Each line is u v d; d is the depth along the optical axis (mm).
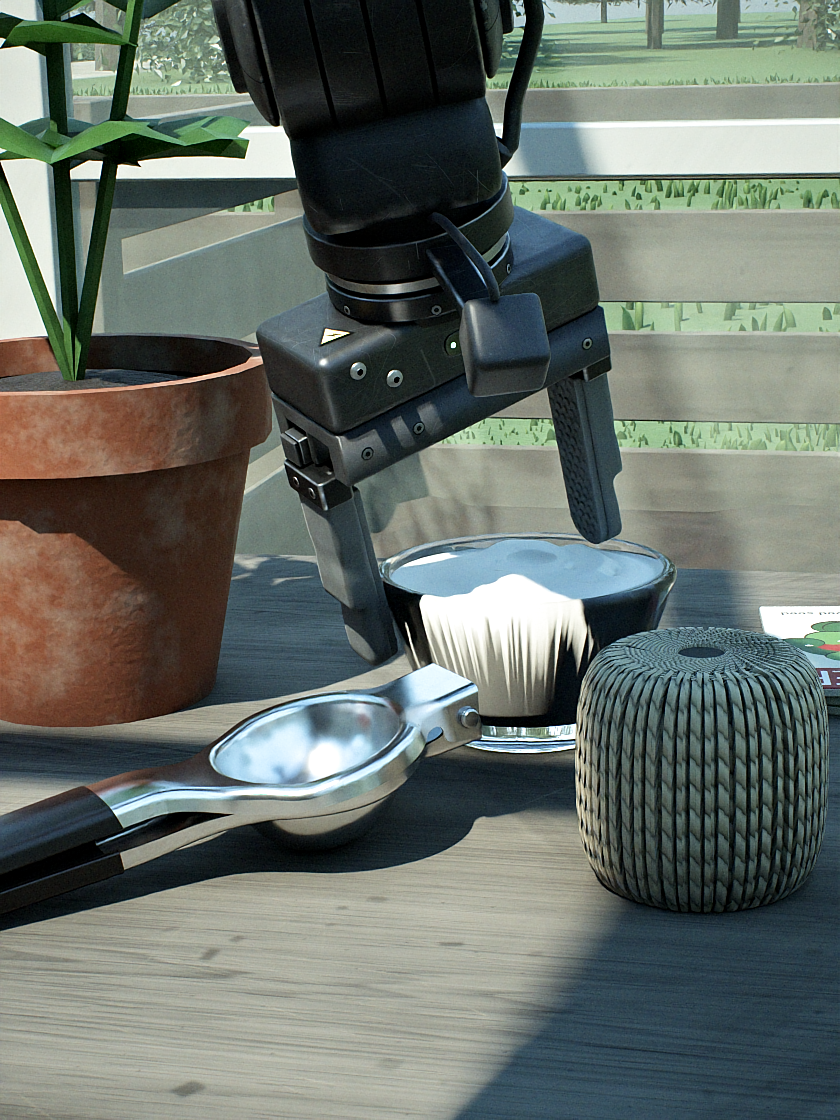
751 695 639
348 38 666
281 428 773
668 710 638
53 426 786
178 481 817
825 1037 575
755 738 637
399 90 683
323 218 707
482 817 737
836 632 896
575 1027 585
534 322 672
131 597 824
